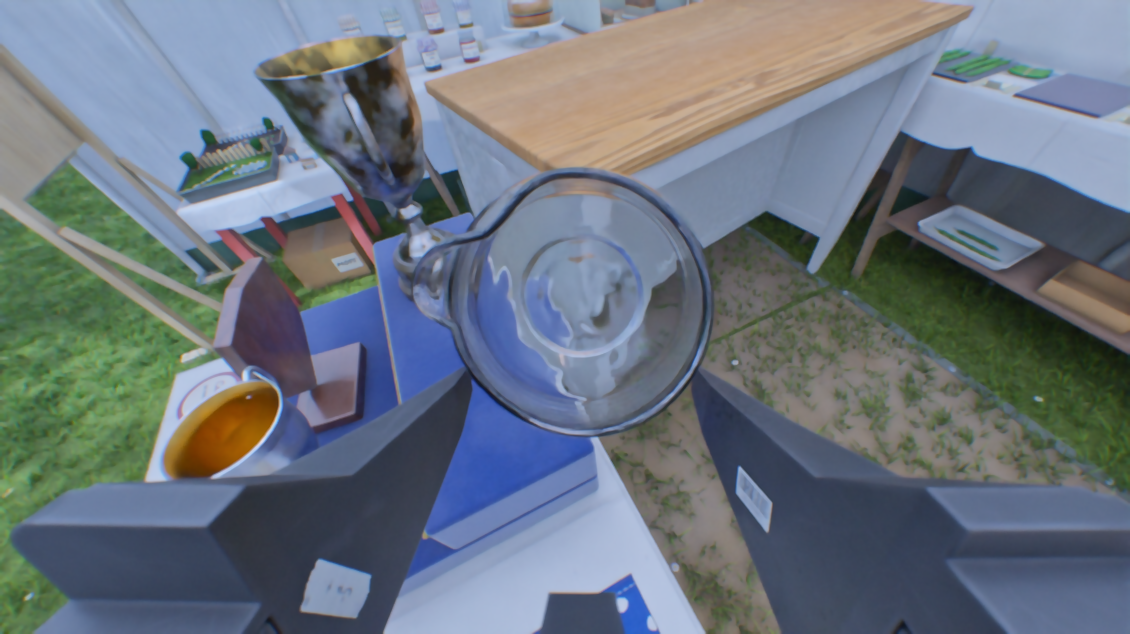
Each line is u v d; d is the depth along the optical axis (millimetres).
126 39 1327
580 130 615
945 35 939
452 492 298
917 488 50
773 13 1000
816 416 1190
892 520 54
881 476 69
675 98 671
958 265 1564
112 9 1271
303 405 424
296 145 1555
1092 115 830
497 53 1558
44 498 1219
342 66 332
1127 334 991
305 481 60
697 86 700
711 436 110
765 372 1308
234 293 321
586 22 1576
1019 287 1125
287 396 366
